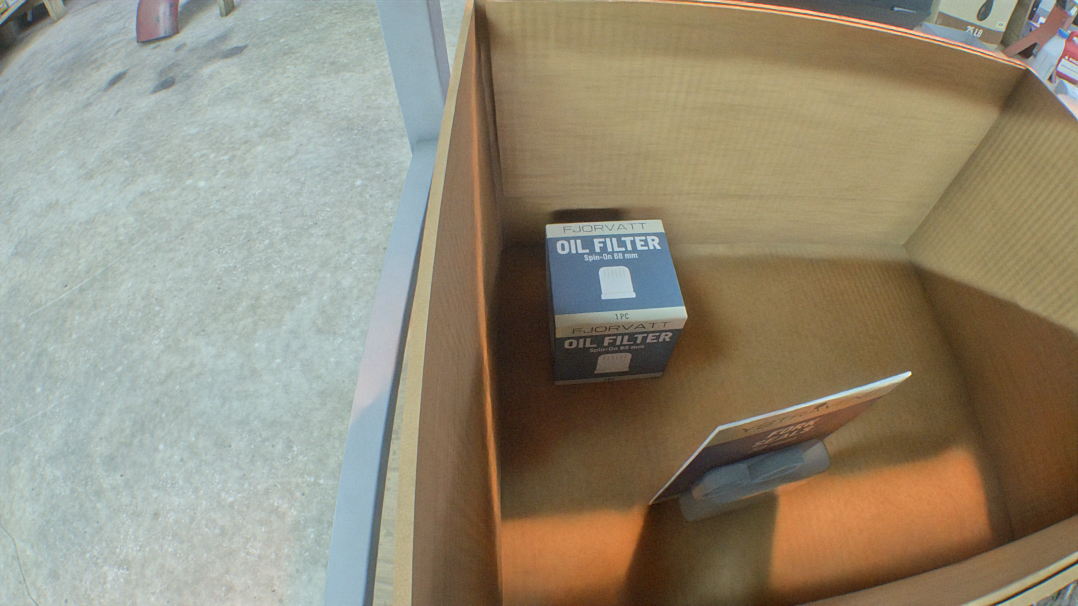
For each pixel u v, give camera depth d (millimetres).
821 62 268
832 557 287
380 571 284
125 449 527
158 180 805
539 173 342
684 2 240
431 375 131
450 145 169
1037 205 270
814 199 380
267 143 852
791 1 855
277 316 646
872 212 395
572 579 282
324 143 847
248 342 622
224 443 545
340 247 713
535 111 297
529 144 320
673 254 418
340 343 627
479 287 250
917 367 363
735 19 247
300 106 915
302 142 850
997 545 281
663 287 298
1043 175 261
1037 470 271
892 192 368
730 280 405
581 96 290
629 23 249
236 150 844
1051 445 260
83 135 915
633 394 349
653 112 302
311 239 721
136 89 1010
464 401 185
